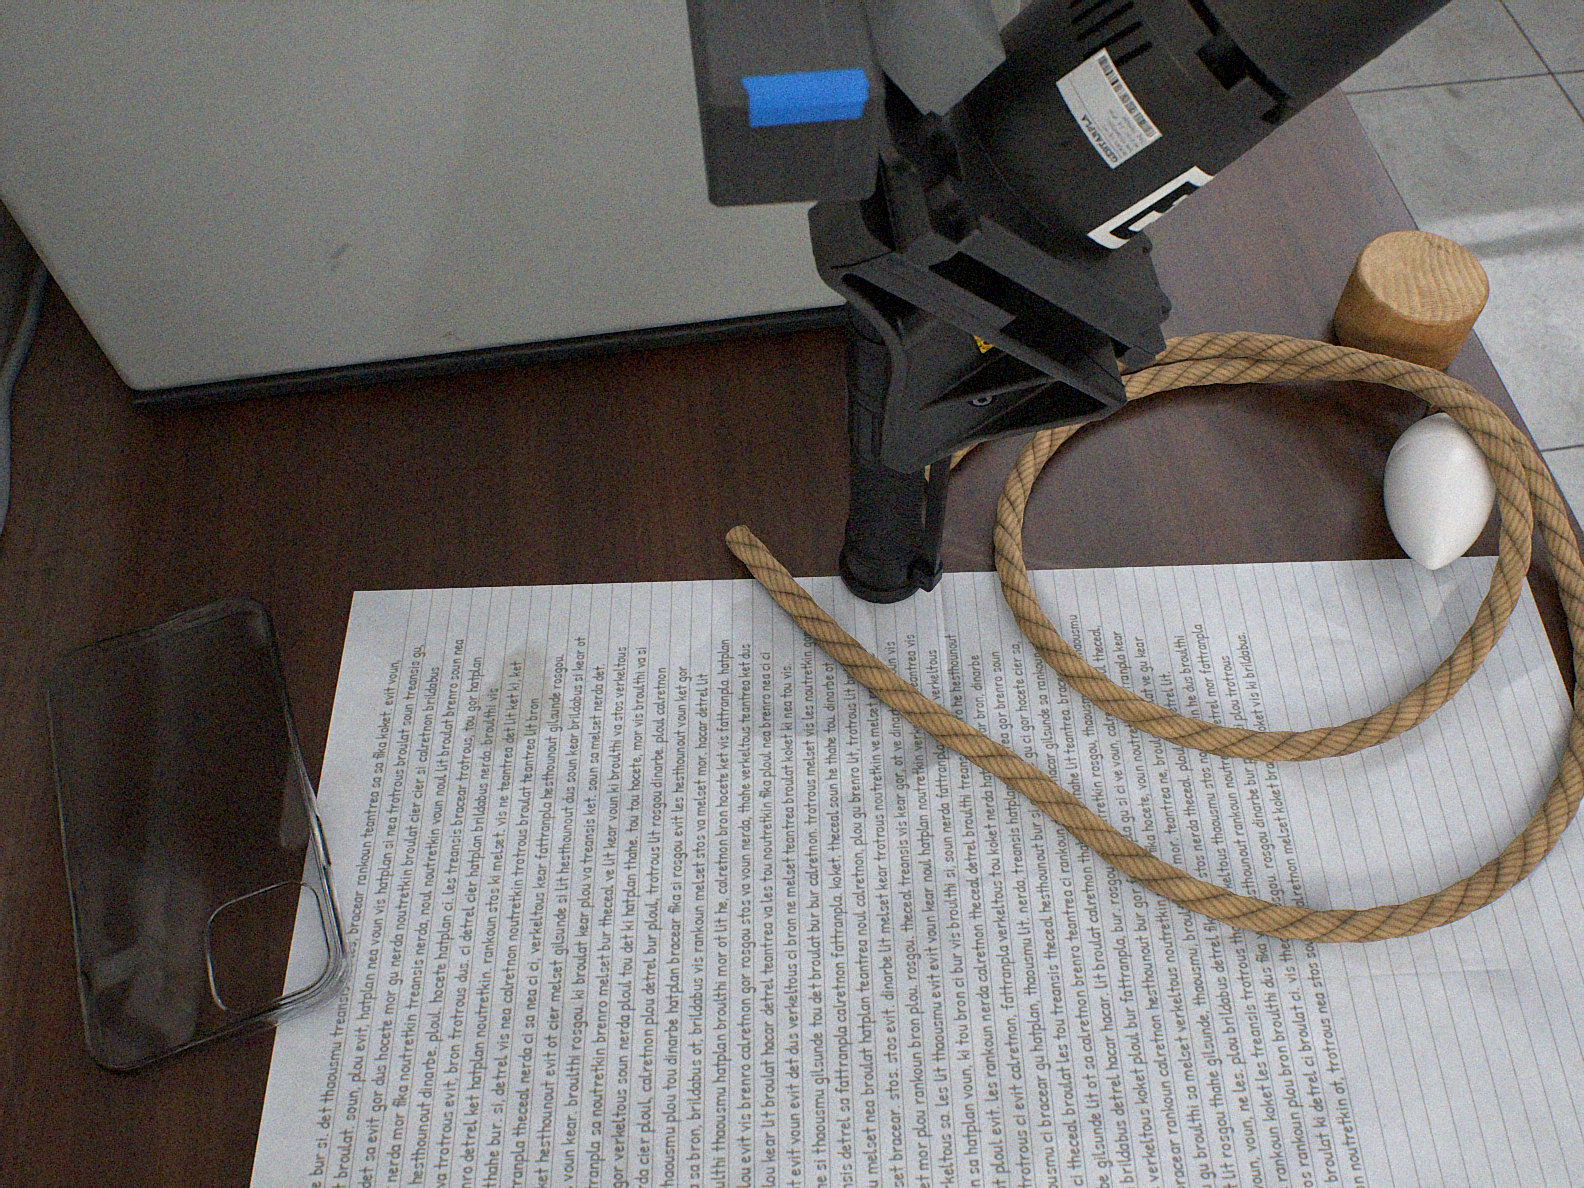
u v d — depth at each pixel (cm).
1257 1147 37.8
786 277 51.2
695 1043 39.6
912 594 47.4
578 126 44.1
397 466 51.2
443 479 50.8
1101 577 47.9
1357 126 60.5
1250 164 59.3
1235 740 43.4
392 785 44.2
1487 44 180.7
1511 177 166.6
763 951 41.0
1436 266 51.0
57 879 42.7
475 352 52.6
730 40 22.6
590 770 44.3
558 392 53.0
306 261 47.1
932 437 38.9
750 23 22.8
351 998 40.5
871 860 42.5
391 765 44.6
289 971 40.9
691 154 45.7
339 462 51.4
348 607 47.9
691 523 49.6
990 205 29.0
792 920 41.5
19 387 53.8
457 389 53.2
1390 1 25.9
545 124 43.8
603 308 51.2
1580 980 40.0
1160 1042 39.4
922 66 28.0
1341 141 60.0
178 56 39.8
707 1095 38.8
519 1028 39.9
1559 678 45.5
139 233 45.0
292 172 43.9
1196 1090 38.6
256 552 49.2
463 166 44.7
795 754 44.5
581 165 45.4
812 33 22.7
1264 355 51.3
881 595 47.0
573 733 45.1
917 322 32.1
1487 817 42.9
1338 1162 37.5
